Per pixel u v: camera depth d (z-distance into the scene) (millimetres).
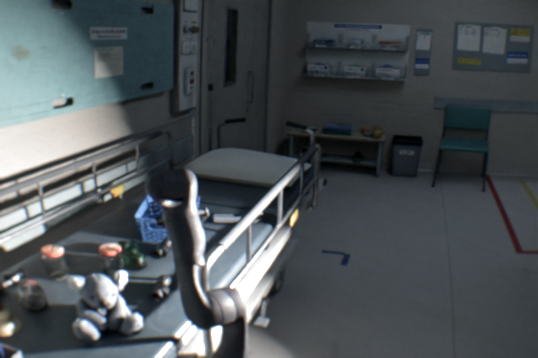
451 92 4478
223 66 3290
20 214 1424
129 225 1634
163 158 2445
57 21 1589
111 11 1909
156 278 1257
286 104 4878
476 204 3611
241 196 2040
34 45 1483
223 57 3277
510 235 2954
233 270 1358
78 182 1791
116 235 1534
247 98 3819
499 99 4375
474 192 3915
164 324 1013
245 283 1399
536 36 4230
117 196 2068
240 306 792
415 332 1854
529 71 4272
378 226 3189
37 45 1497
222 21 3209
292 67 4822
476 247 2793
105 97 1903
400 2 4503
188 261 812
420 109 4566
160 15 2307
